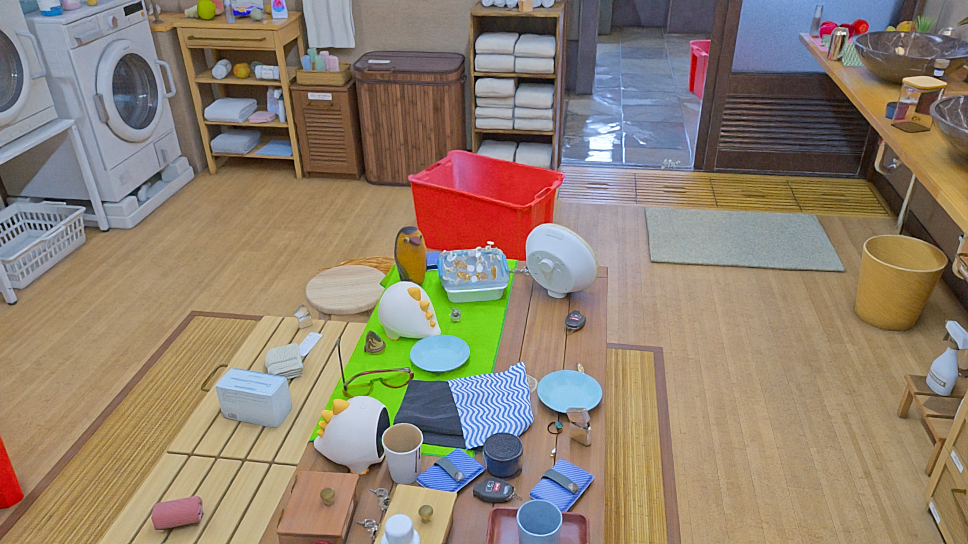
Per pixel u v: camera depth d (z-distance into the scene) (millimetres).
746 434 2295
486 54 3618
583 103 5069
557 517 1046
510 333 1535
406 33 3860
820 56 3198
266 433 1717
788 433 2297
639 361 2614
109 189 3463
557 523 1048
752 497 2082
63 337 2791
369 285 2273
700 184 3908
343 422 1176
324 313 2206
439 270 1641
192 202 3792
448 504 1075
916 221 3332
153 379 2568
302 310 2049
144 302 2990
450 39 3841
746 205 3673
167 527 1464
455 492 1156
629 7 6893
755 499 2075
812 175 3960
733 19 3606
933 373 2220
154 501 1549
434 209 3204
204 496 1558
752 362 2601
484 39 3571
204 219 3624
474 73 3636
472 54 3587
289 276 3148
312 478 1122
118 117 3382
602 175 4017
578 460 1225
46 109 3169
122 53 3386
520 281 1711
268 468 1632
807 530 1984
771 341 2705
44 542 1990
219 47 3715
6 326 2860
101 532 2014
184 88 3910
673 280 3076
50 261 3228
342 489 1102
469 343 1502
